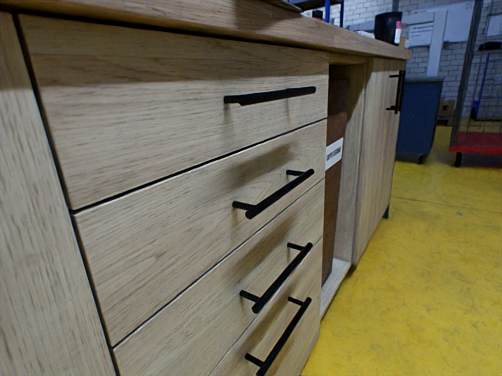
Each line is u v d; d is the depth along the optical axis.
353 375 0.847
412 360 0.880
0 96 0.177
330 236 1.003
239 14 0.320
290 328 0.534
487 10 4.634
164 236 0.303
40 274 0.210
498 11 4.569
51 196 0.208
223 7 0.297
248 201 0.428
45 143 0.200
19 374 0.207
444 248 1.421
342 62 0.785
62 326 0.228
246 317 0.474
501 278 1.197
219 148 0.356
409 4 5.158
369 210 1.227
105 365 0.266
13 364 0.203
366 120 0.983
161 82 0.272
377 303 1.106
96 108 0.226
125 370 0.286
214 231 0.371
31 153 0.194
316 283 0.761
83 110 0.218
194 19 0.268
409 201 1.957
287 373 0.676
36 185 0.199
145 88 0.259
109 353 0.268
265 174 0.458
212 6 0.284
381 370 0.856
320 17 0.593
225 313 0.420
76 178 0.221
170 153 0.293
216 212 0.369
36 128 0.195
